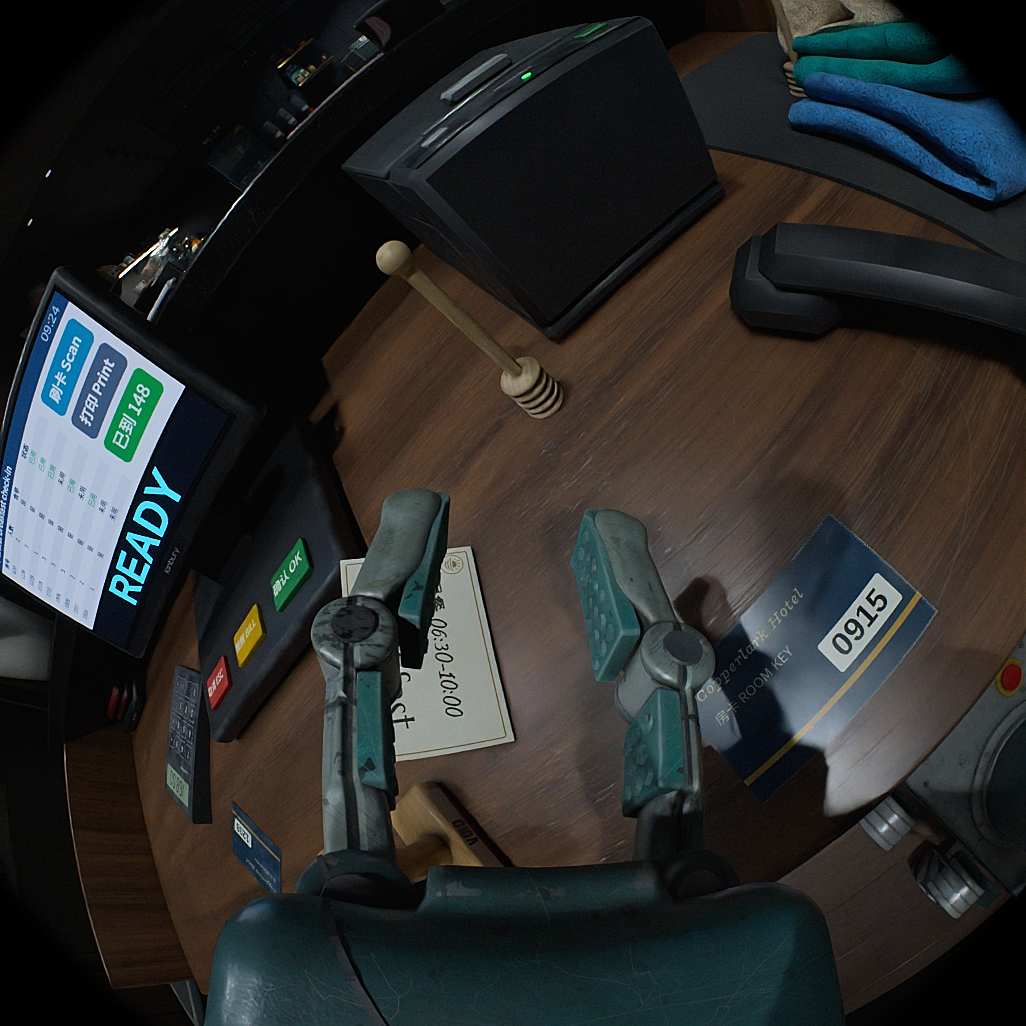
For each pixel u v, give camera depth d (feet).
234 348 1.356
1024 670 0.889
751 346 0.533
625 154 0.496
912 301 0.323
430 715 0.540
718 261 0.599
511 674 0.585
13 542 0.602
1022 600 0.253
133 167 10.933
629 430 0.602
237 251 0.749
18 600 3.544
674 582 0.506
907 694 0.314
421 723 0.532
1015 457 0.288
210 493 0.774
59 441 0.575
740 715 0.411
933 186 0.377
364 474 0.913
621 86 0.408
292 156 0.667
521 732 0.548
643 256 0.651
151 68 5.214
